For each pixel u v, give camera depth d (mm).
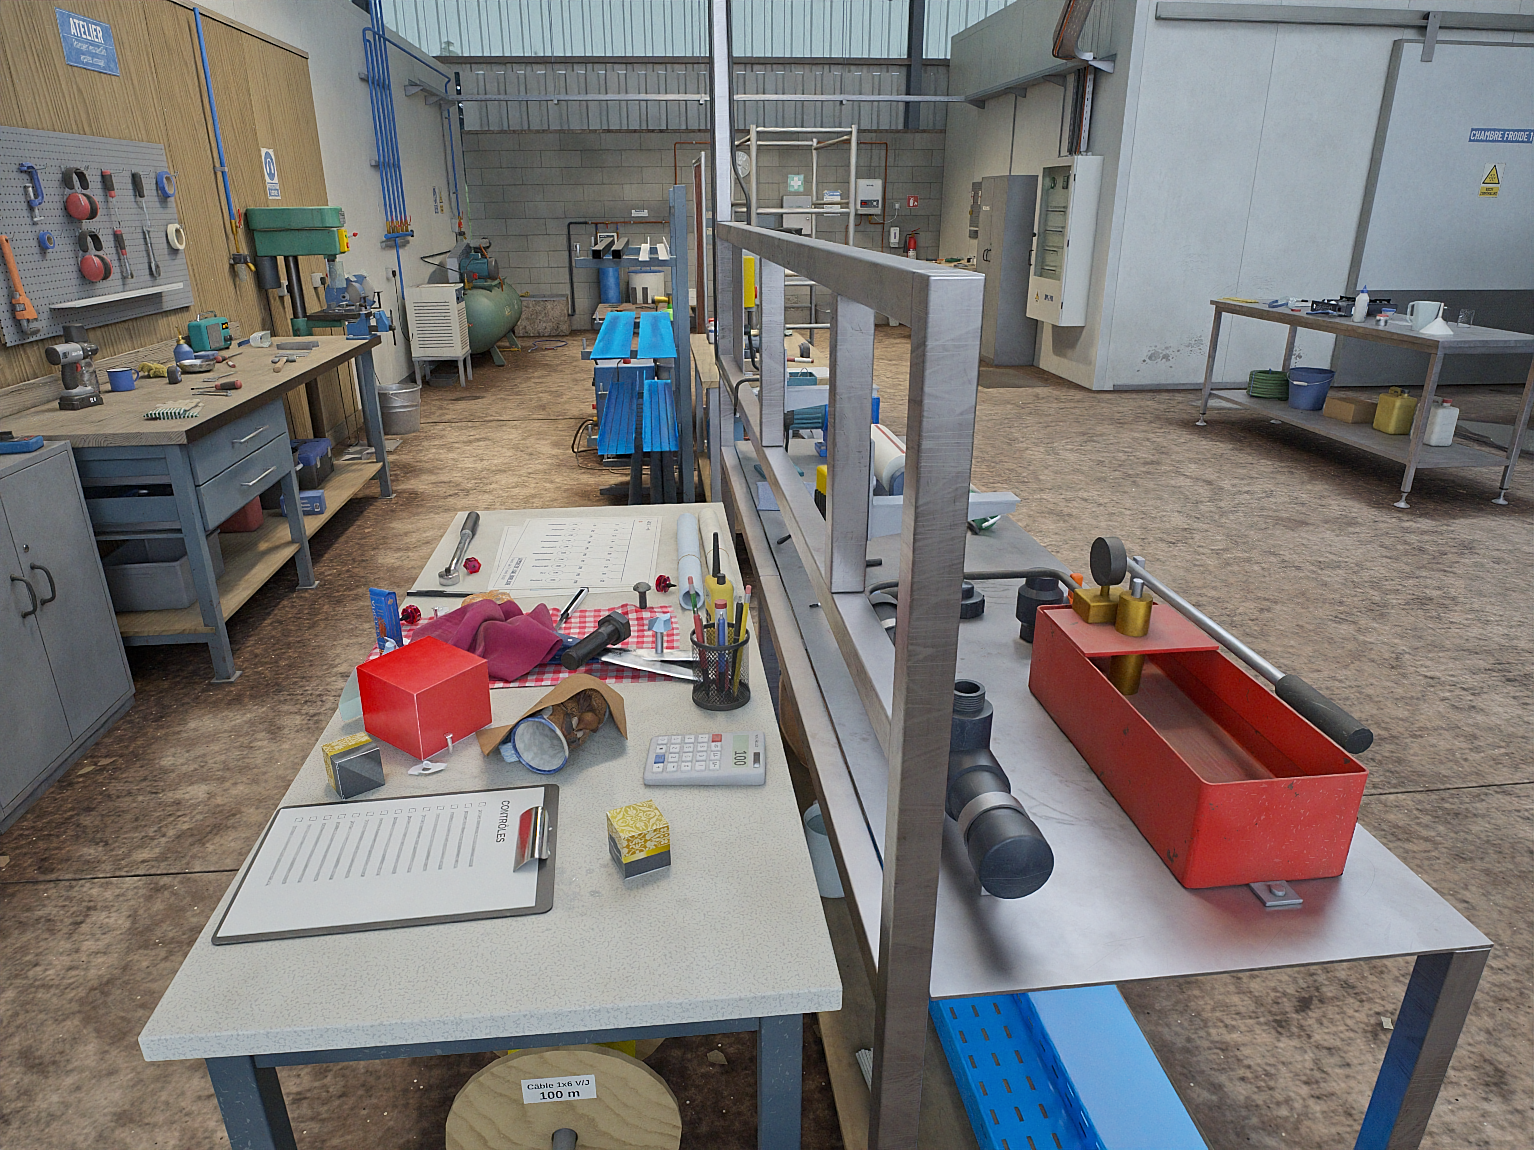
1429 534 4792
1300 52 7653
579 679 1231
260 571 3803
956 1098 1441
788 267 1290
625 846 976
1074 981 882
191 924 2225
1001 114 10386
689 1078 1829
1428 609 3906
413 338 8651
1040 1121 1401
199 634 3311
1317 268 8307
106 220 3931
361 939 910
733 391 2306
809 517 1335
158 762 2883
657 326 4847
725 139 2565
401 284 8568
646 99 10611
